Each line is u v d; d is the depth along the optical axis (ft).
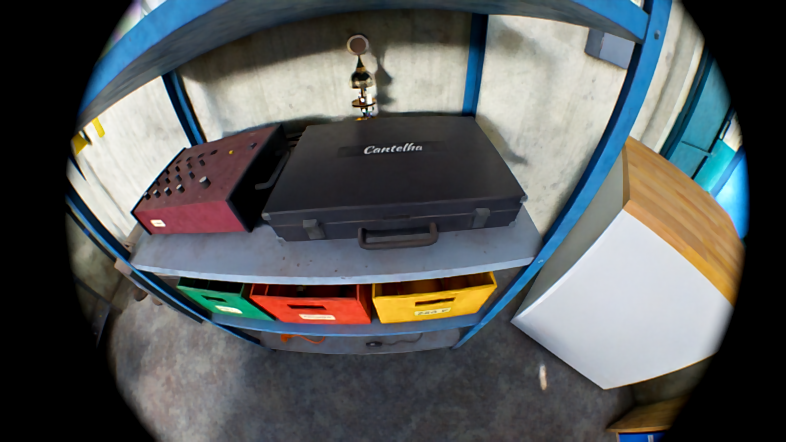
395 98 2.059
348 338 3.007
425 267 1.072
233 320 1.875
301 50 1.594
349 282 1.083
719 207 1.190
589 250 1.791
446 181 1.141
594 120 2.269
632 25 0.285
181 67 1.329
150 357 2.203
